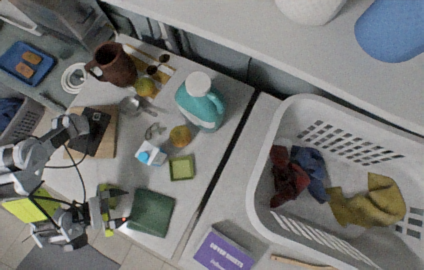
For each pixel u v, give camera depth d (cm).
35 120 174.7
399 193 60.1
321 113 54.0
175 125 77.0
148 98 79.3
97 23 84.3
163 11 32.1
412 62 29.6
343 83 28.7
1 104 160.2
